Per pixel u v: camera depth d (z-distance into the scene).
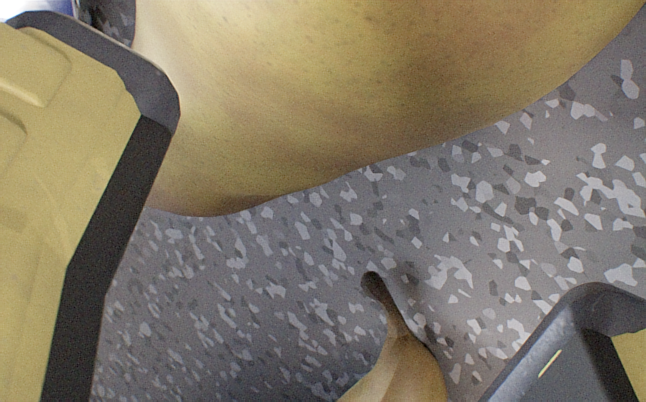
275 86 0.134
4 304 0.064
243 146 0.158
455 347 0.233
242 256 0.263
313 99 0.133
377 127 0.137
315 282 0.251
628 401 0.093
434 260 0.224
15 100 0.079
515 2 0.119
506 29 0.122
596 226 0.195
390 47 0.122
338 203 0.233
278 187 0.170
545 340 0.103
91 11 0.252
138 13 0.159
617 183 0.188
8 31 0.084
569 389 0.097
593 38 0.129
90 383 0.065
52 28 0.088
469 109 0.133
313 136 0.147
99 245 0.074
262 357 0.280
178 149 0.171
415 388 0.229
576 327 0.100
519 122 0.194
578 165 0.191
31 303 0.066
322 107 0.135
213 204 0.185
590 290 0.102
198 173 0.173
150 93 0.089
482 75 0.127
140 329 0.310
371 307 0.244
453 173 0.209
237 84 0.140
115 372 0.331
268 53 0.128
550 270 0.207
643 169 0.183
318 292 0.252
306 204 0.240
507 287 0.215
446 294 0.227
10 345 0.062
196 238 0.271
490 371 0.230
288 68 0.129
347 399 0.237
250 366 0.285
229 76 0.140
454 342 0.233
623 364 0.097
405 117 0.134
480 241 0.214
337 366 0.262
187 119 0.161
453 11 0.118
